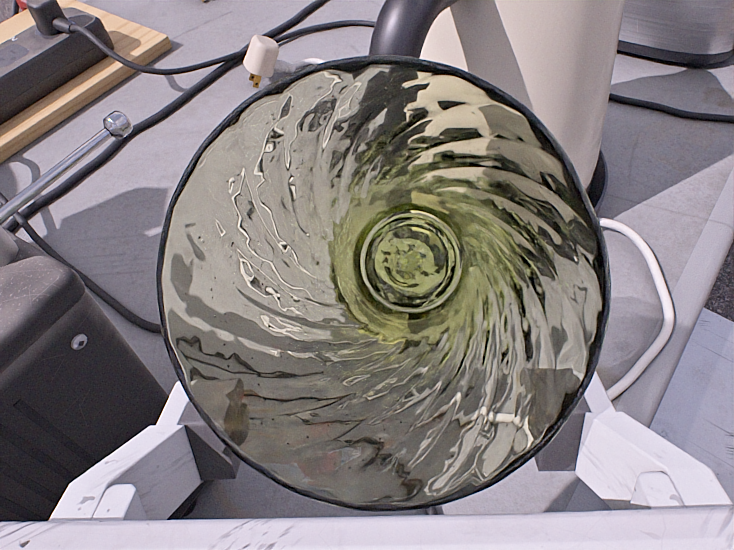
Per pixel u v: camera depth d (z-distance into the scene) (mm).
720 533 83
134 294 419
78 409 211
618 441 112
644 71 536
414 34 251
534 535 85
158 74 540
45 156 521
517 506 313
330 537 87
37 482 208
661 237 417
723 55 518
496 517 89
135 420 243
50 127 542
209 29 633
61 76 554
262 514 320
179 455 124
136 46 594
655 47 527
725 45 510
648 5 504
